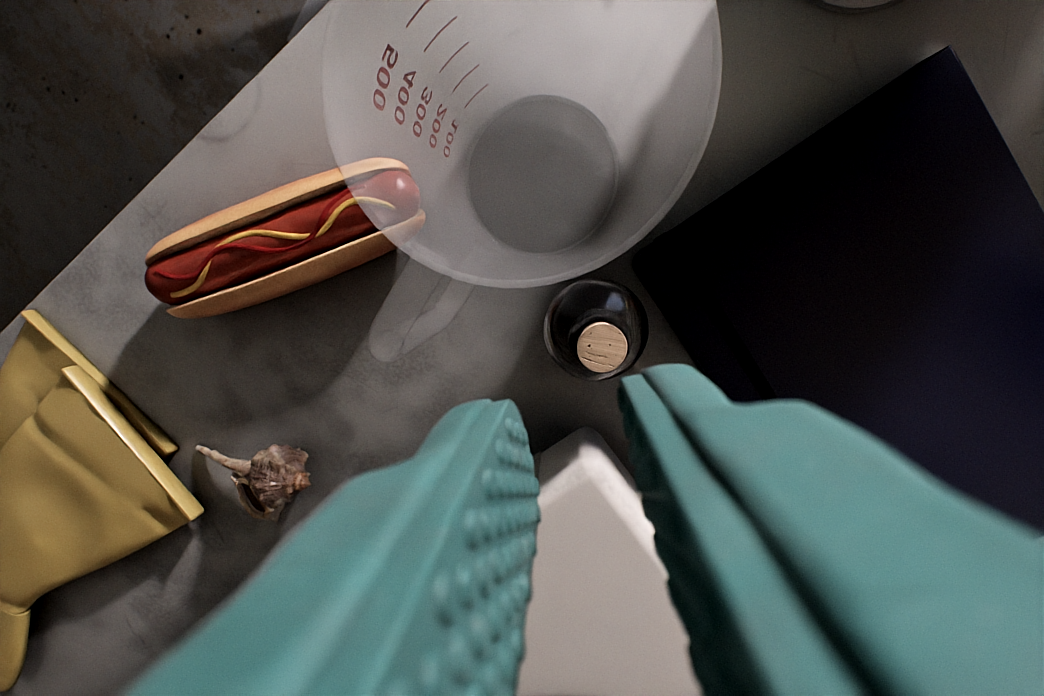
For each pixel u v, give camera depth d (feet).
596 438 0.730
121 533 0.926
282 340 0.868
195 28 3.649
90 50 3.772
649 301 0.781
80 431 0.892
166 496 0.899
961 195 0.649
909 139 0.644
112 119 3.858
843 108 0.698
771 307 0.704
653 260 0.711
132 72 3.767
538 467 0.732
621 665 0.684
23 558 0.965
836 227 0.674
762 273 0.697
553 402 0.832
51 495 0.938
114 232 0.865
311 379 0.876
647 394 0.181
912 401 0.707
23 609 1.004
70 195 4.024
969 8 0.658
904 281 0.677
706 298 0.710
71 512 0.941
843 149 0.655
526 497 0.216
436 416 0.862
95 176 3.967
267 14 3.570
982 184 0.644
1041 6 0.648
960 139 0.637
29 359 0.922
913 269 0.673
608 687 0.693
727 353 0.724
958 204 0.652
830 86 0.694
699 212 0.739
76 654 1.068
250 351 0.879
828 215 0.672
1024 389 0.687
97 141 3.908
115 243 0.869
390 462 0.890
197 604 1.003
